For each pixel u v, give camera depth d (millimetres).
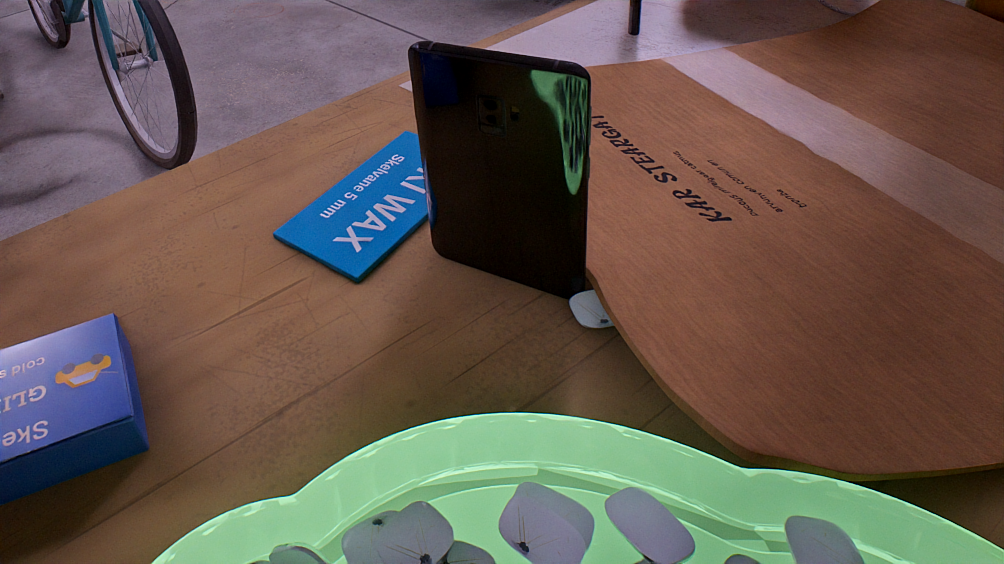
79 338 311
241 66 2309
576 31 569
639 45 532
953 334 272
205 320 342
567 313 314
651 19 569
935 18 463
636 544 215
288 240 381
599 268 317
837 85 439
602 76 484
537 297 325
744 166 381
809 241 326
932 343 270
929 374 259
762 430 238
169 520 256
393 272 353
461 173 316
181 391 306
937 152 369
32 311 366
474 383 289
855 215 337
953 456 230
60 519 262
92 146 1969
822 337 279
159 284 371
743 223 343
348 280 353
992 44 432
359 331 322
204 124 1989
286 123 505
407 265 356
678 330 284
